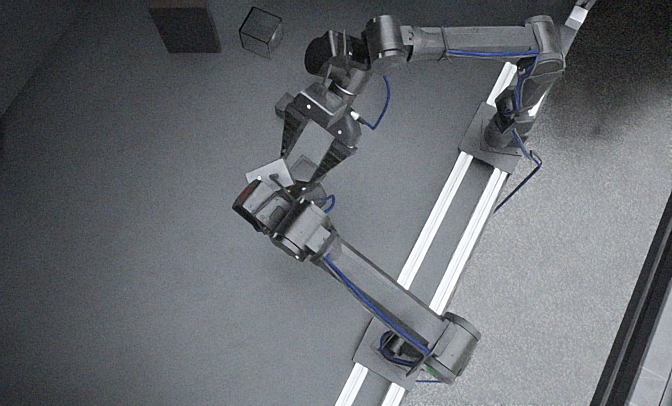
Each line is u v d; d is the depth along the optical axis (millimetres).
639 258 2147
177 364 1284
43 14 1406
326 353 1297
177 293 1326
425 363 849
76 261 1341
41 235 1356
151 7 1313
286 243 815
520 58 1013
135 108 1449
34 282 1326
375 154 1429
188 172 1406
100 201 1382
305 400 1269
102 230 1363
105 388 1267
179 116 1445
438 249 1367
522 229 2168
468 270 2122
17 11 1328
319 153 1426
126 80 1469
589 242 2160
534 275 2122
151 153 1417
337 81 997
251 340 1301
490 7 1550
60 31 1488
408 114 1460
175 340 1298
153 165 1409
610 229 2175
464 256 1332
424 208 1393
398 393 1248
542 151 2255
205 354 1291
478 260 2133
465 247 1344
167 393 1267
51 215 1370
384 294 837
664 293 296
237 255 1353
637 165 2248
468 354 861
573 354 2048
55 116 1439
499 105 1285
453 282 1316
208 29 1396
